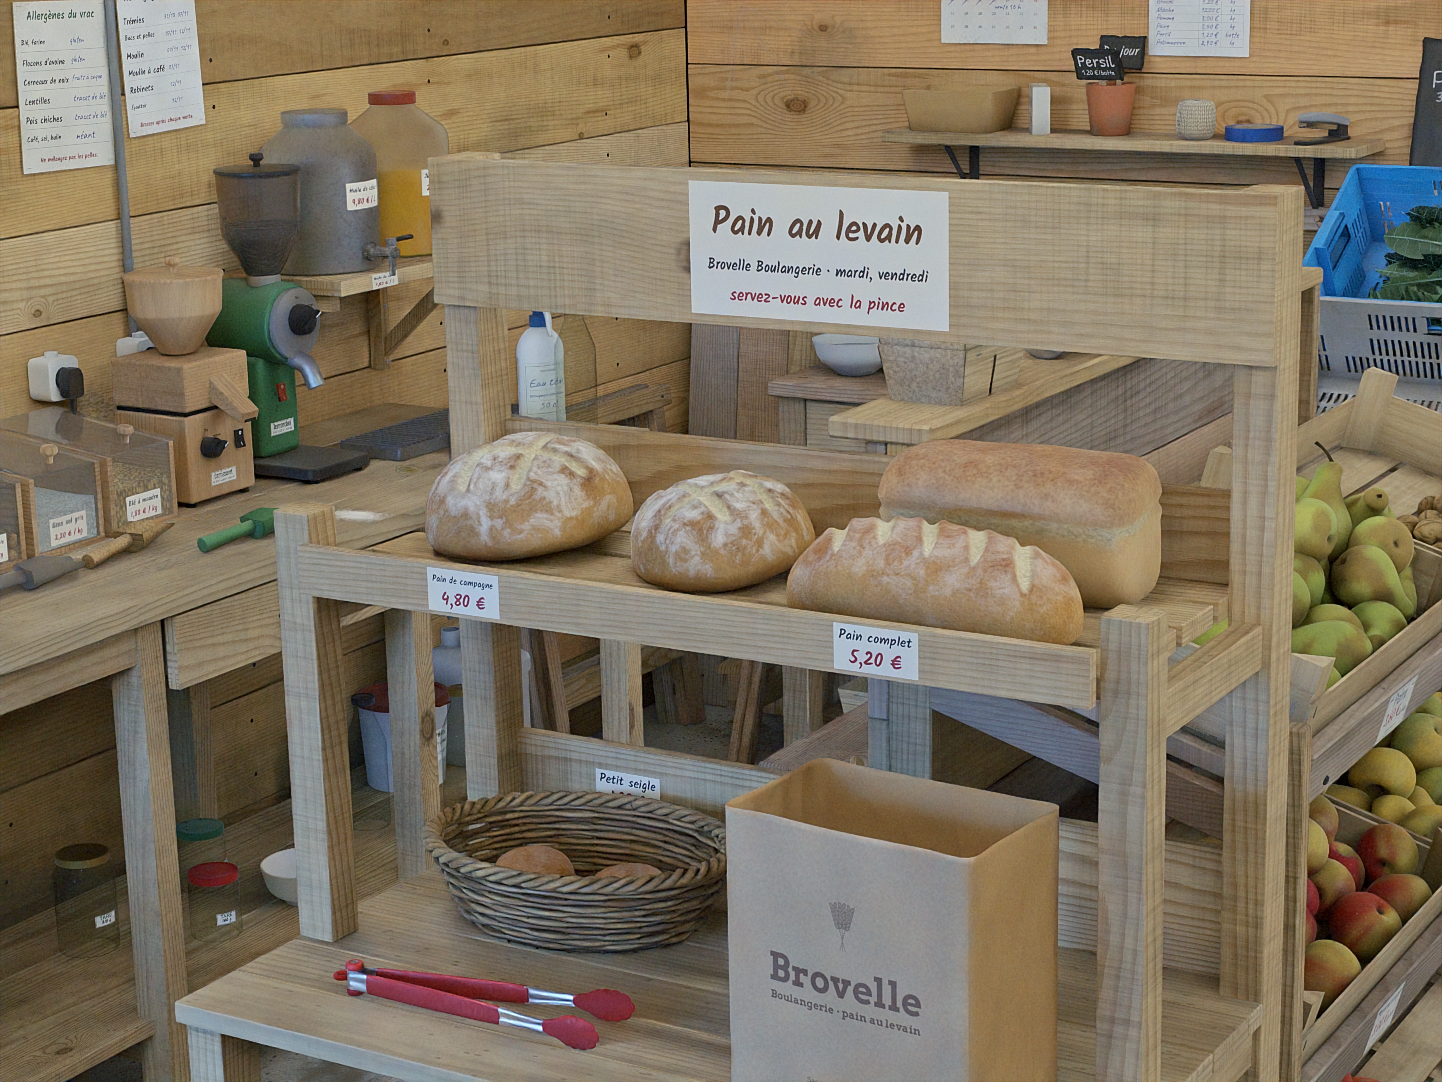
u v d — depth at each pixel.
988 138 5.529
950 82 5.737
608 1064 2.288
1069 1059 2.277
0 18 4.311
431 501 2.486
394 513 4.344
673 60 6.008
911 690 2.601
